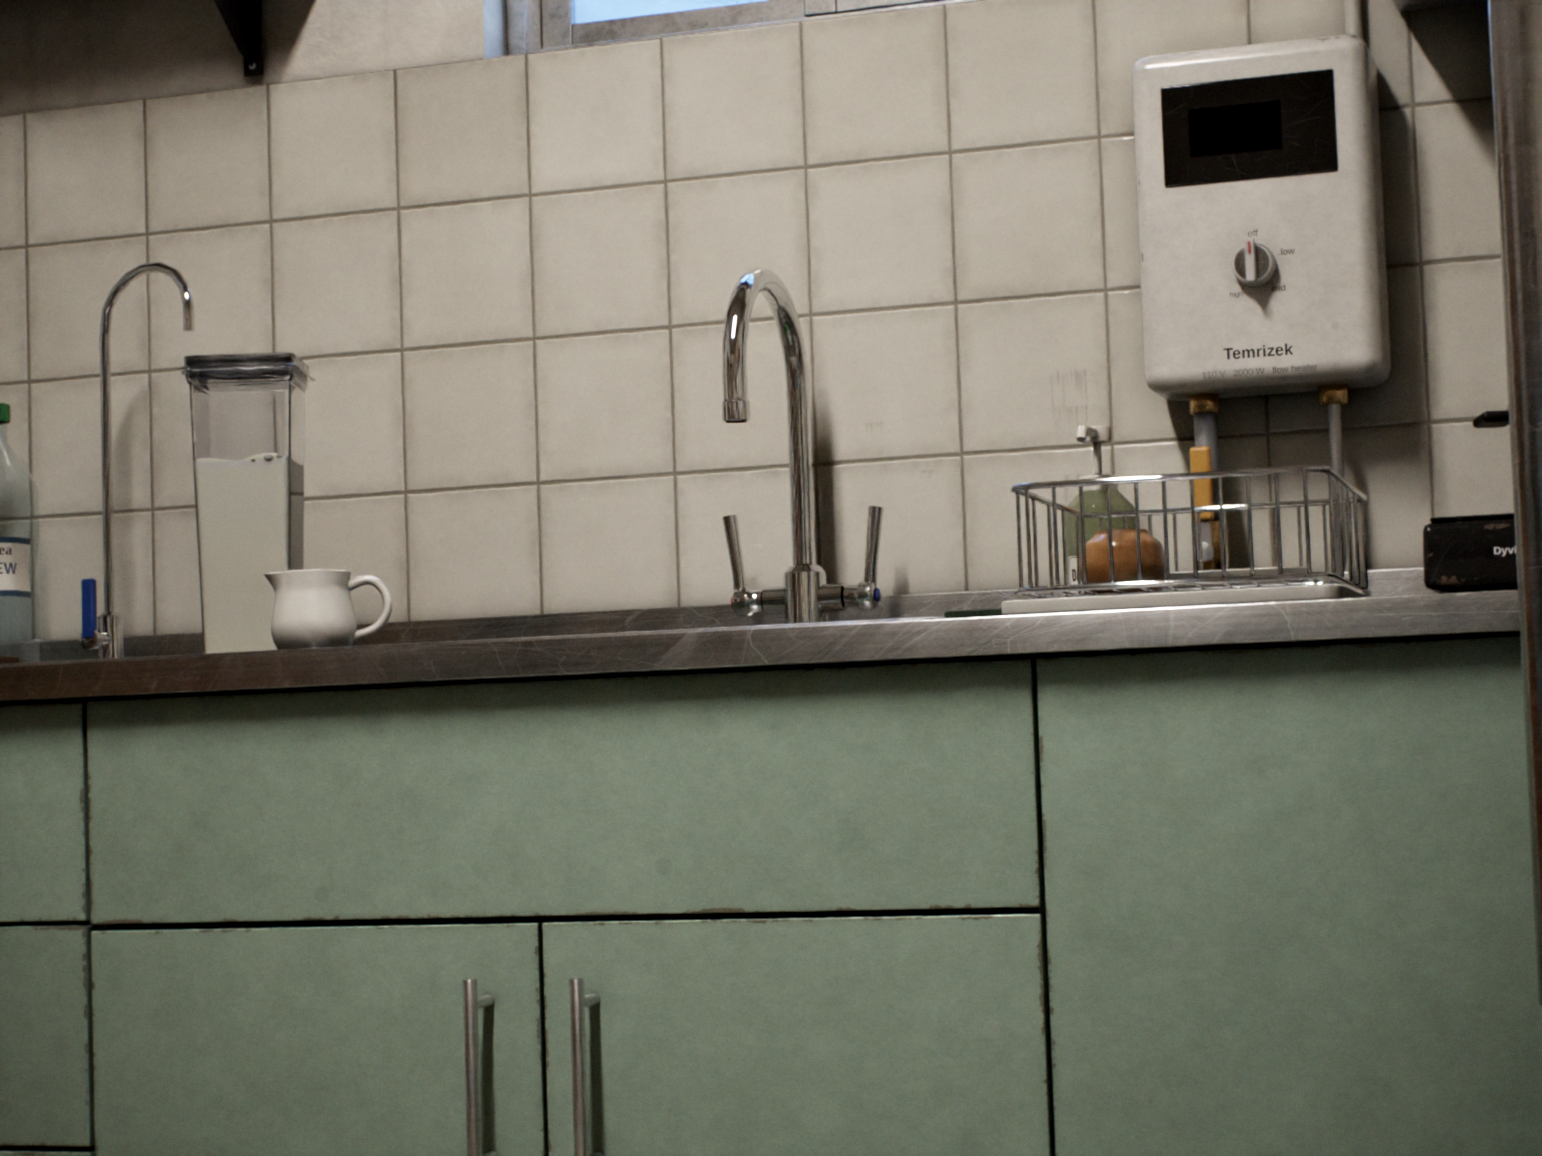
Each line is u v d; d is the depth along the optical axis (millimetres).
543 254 3061
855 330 2948
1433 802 2218
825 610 2864
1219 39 2847
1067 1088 2295
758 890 2383
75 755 2589
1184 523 2833
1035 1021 2305
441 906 2471
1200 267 2739
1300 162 2713
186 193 3198
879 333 2940
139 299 3209
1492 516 2301
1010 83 2911
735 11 3127
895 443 2929
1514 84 865
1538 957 855
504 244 3075
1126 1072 2281
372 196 3127
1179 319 2743
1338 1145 2227
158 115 3214
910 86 2944
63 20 3268
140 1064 2552
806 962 2367
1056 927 2304
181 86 3216
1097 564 2397
